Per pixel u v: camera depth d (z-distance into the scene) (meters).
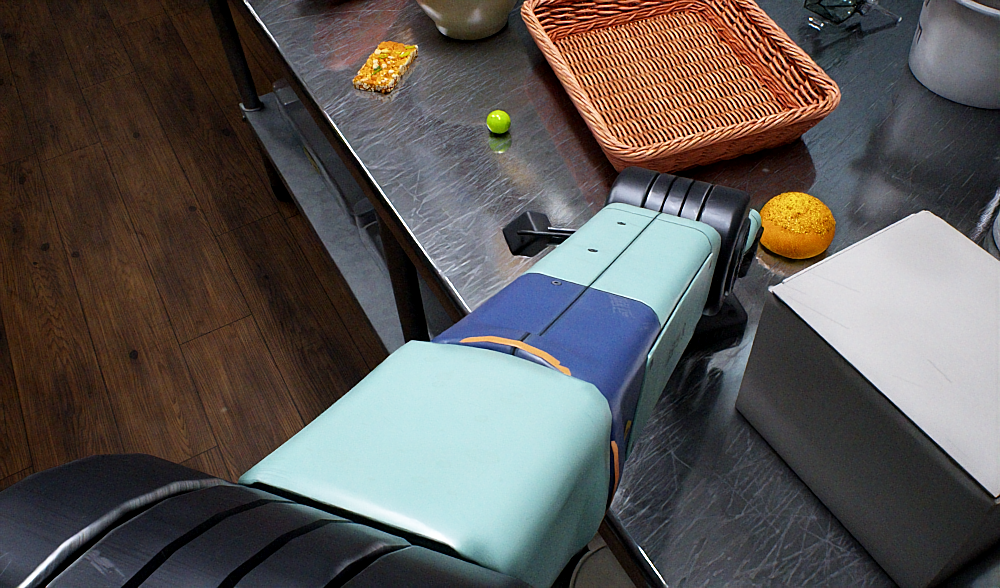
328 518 0.152
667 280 0.329
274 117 2.024
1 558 0.128
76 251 2.188
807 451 0.617
